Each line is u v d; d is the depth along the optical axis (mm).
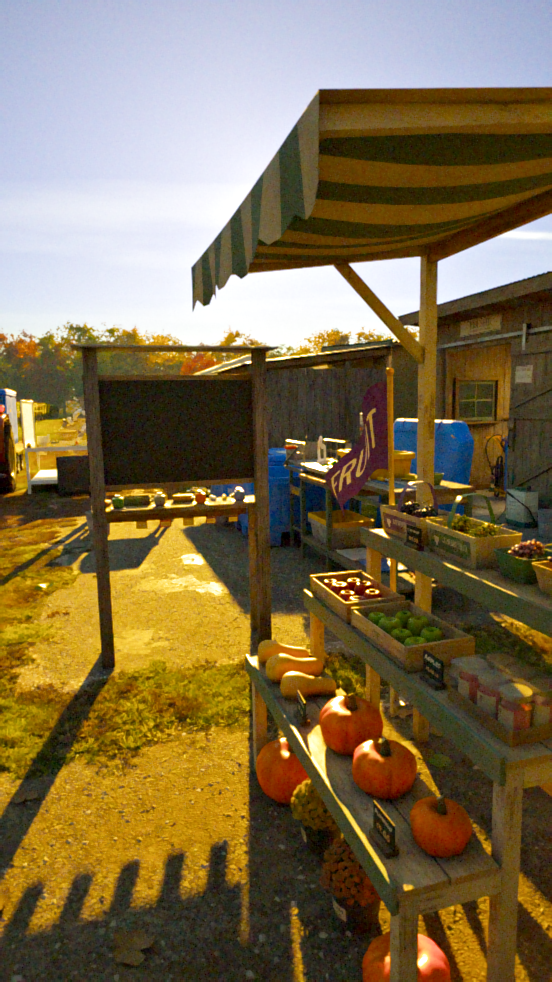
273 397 10000
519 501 6770
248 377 3471
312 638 2399
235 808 2193
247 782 2343
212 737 2667
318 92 939
